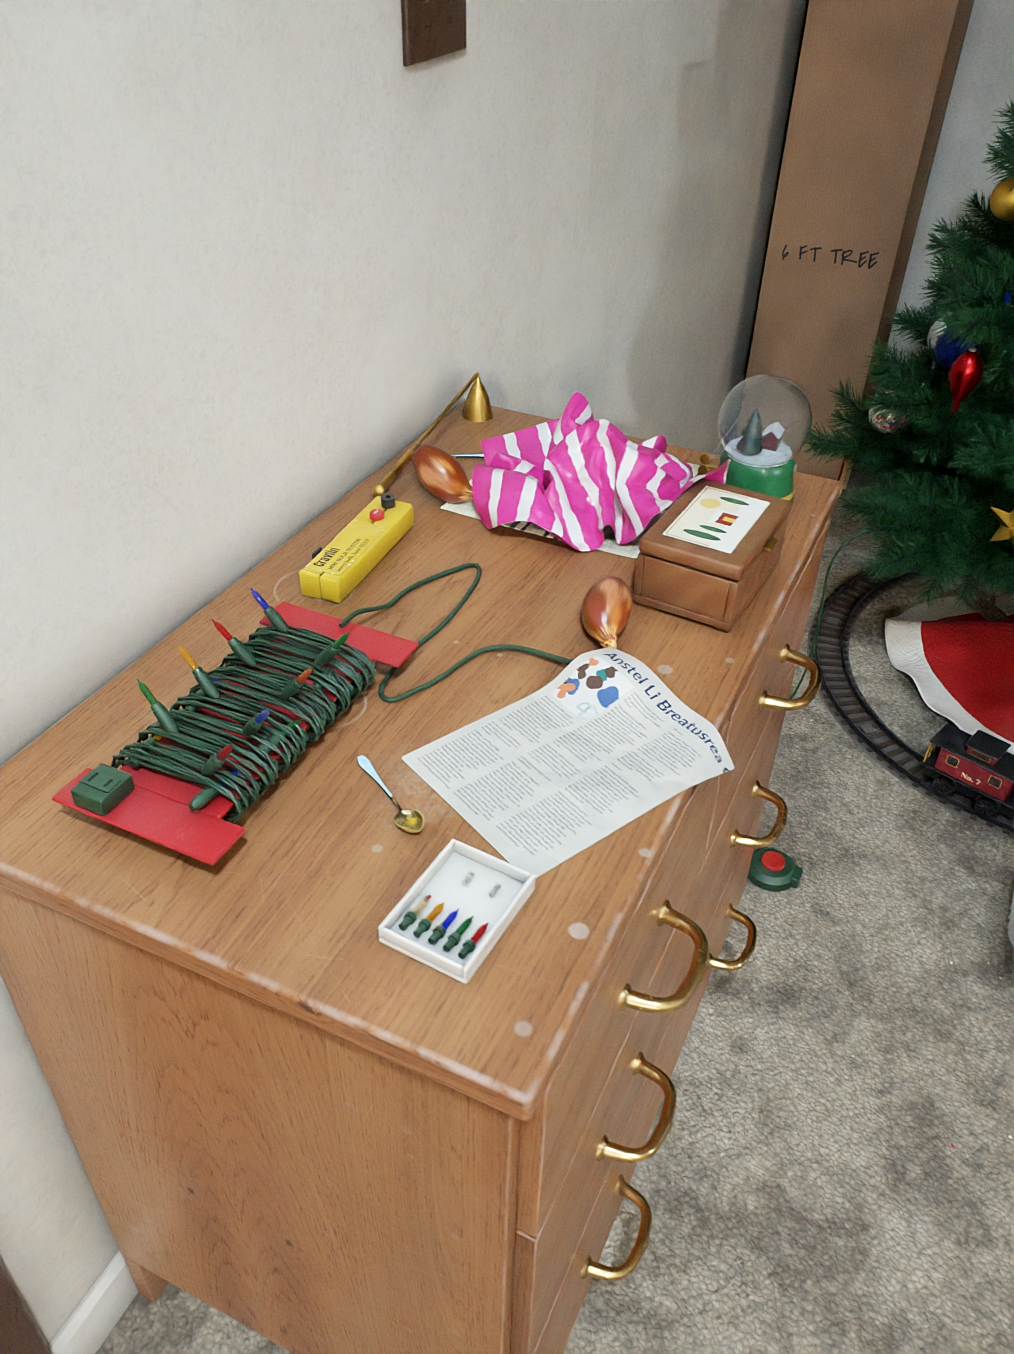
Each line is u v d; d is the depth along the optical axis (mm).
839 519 2522
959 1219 1250
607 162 1492
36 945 768
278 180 875
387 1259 812
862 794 1796
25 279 682
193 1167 883
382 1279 839
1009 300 1547
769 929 1571
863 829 1732
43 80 656
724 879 1197
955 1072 1397
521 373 1427
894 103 2118
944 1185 1280
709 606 903
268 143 852
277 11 821
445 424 1222
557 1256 827
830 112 2172
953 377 1523
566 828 728
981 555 1668
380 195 1012
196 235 808
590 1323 1154
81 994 783
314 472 1041
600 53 1371
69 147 685
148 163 747
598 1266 1004
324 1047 665
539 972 636
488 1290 762
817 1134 1325
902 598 2264
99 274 734
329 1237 839
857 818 1752
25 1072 905
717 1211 1250
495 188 1216
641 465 1005
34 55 646
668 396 2112
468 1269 757
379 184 1006
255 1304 1014
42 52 651
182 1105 818
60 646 799
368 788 756
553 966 640
